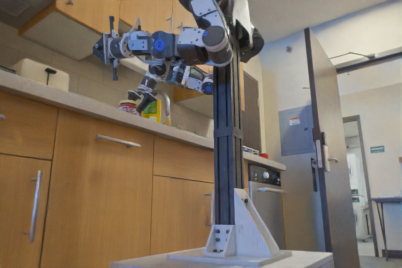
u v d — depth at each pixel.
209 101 2.203
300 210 3.092
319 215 2.973
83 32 1.368
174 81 1.164
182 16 1.914
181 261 0.710
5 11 1.275
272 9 3.108
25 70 1.023
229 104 0.838
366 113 4.691
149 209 1.087
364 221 6.561
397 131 4.396
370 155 4.545
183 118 2.293
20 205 0.748
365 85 4.582
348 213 2.590
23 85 0.764
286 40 3.573
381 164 4.436
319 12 3.156
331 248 2.023
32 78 1.036
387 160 4.400
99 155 0.952
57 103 0.842
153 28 1.669
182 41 0.714
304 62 3.383
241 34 0.938
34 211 0.732
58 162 0.842
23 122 0.783
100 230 0.916
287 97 3.423
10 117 0.759
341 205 2.424
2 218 0.713
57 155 0.842
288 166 3.259
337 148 2.617
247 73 3.332
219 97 0.862
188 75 1.147
